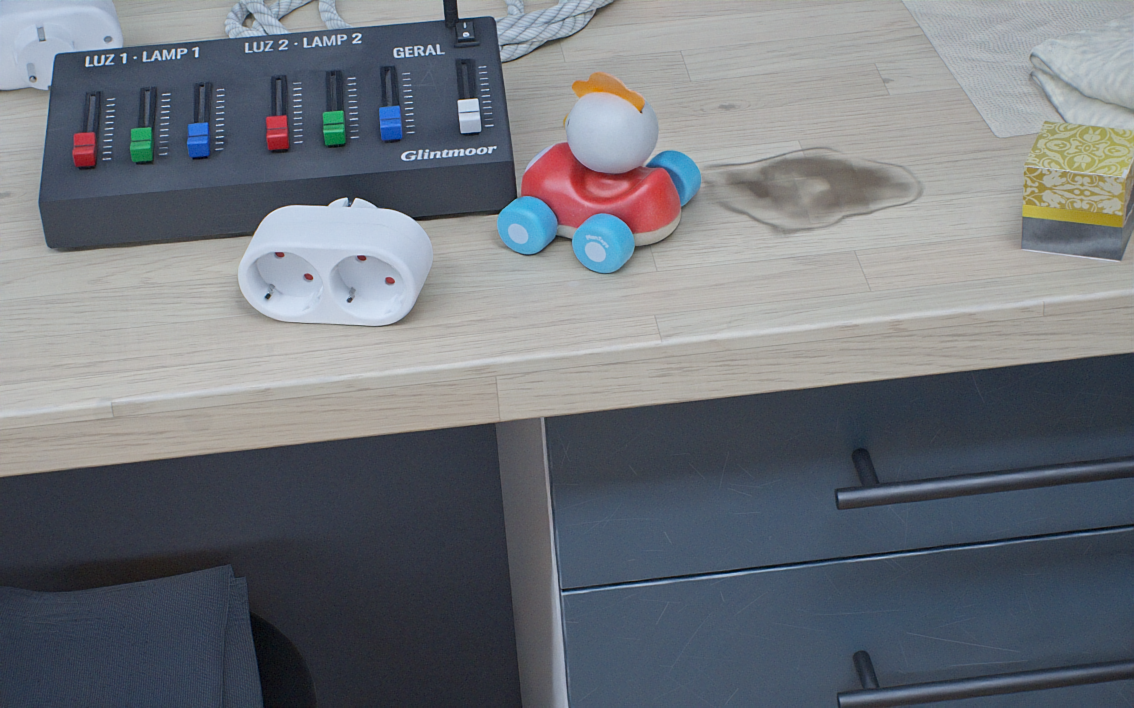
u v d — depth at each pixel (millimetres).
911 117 1566
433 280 1446
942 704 1590
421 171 1479
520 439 1745
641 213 1442
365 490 2177
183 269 1471
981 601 1551
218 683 1857
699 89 1610
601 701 1561
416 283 1393
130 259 1483
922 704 1589
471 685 2299
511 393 1390
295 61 1569
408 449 2160
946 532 1521
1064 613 1562
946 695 1528
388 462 2165
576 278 1439
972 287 1409
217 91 1548
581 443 1461
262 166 1487
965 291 1406
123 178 1485
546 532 1554
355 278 1416
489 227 1489
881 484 1451
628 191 1445
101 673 1878
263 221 1424
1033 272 1417
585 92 1439
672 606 1528
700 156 1542
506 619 2264
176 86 1554
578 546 1498
